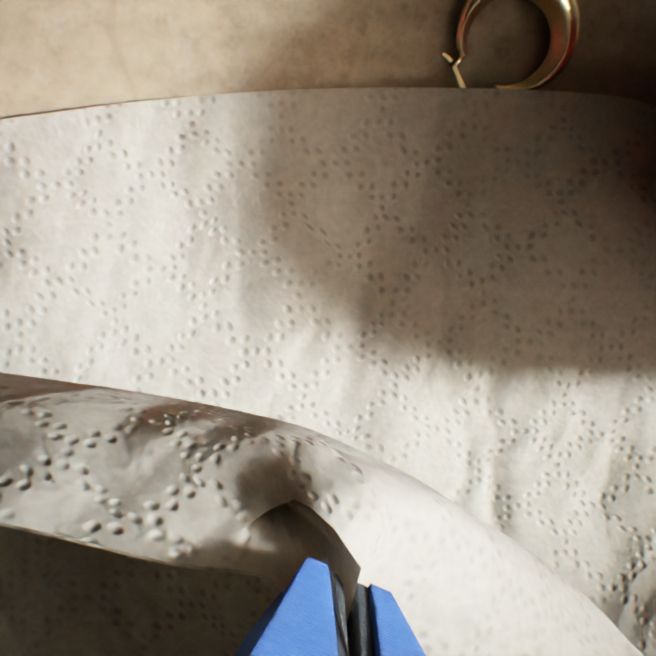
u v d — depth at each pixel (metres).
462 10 0.194
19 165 0.186
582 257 0.204
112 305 0.195
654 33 0.204
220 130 0.192
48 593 0.176
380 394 0.207
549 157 0.200
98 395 0.137
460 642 0.134
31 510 0.116
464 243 0.203
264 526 0.121
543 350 0.209
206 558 0.116
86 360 0.196
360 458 0.131
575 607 0.152
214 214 0.195
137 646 0.178
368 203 0.199
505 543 0.142
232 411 0.139
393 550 0.126
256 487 0.122
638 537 0.215
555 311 0.207
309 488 0.120
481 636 0.136
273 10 0.190
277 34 0.191
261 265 0.198
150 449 0.126
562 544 0.217
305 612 0.106
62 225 0.190
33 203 0.188
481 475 0.214
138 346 0.197
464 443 0.212
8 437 0.125
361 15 0.193
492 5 0.197
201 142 0.192
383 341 0.205
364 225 0.200
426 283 0.204
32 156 0.186
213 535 0.118
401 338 0.206
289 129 0.194
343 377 0.205
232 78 0.191
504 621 0.137
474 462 0.213
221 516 0.120
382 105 0.196
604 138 0.200
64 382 0.143
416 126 0.198
